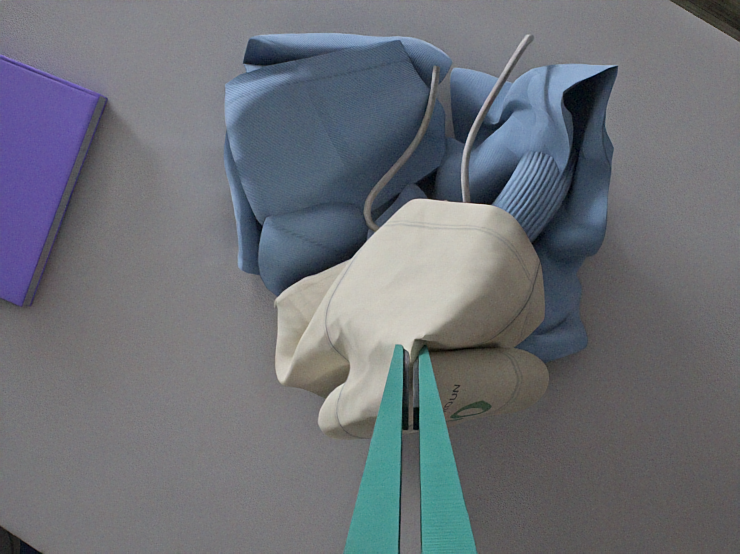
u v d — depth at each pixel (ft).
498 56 1.203
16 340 1.257
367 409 0.737
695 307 1.196
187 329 1.241
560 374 1.210
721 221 1.191
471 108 1.142
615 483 1.210
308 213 1.080
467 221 0.862
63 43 1.240
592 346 1.206
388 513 0.401
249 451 1.240
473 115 1.146
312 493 1.237
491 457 1.219
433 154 1.113
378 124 1.037
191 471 1.246
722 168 1.189
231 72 1.226
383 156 1.093
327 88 1.021
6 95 1.213
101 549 1.258
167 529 1.251
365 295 0.798
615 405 1.207
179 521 1.250
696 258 1.194
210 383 1.241
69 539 1.261
